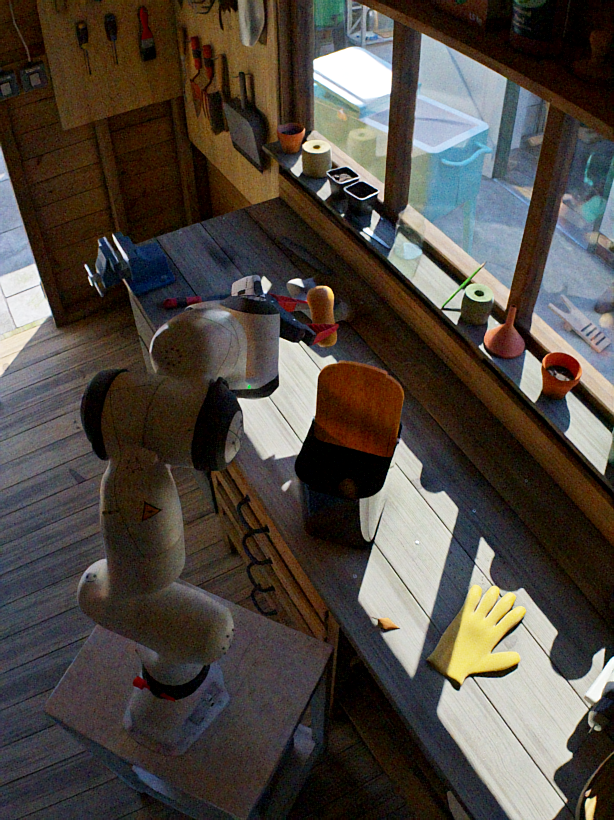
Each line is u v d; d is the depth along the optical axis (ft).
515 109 12.063
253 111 7.073
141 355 10.079
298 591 5.635
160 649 3.305
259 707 4.183
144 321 6.895
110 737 4.036
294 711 4.164
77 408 9.438
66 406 9.464
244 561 7.173
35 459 8.877
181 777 3.880
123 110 8.632
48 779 6.233
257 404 5.550
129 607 3.280
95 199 9.629
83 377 9.817
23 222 9.024
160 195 10.149
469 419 5.420
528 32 3.057
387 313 6.218
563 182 4.189
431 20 3.463
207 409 2.868
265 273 6.603
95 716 4.124
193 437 2.843
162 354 3.041
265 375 4.108
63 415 9.361
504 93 11.694
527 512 4.856
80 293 10.589
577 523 4.780
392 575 4.569
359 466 4.958
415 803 5.588
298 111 6.655
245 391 3.793
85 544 8.060
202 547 8.041
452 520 4.833
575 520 4.797
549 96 2.904
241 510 6.204
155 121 9.266
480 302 4.917
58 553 7.976
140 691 3.963
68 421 9.291
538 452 5.081
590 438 4.391
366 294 6.388
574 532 4.733
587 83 2.964
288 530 4.808
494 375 5.316
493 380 5.283
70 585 7.706
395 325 6.116
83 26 7.443
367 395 4.210
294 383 5.688
